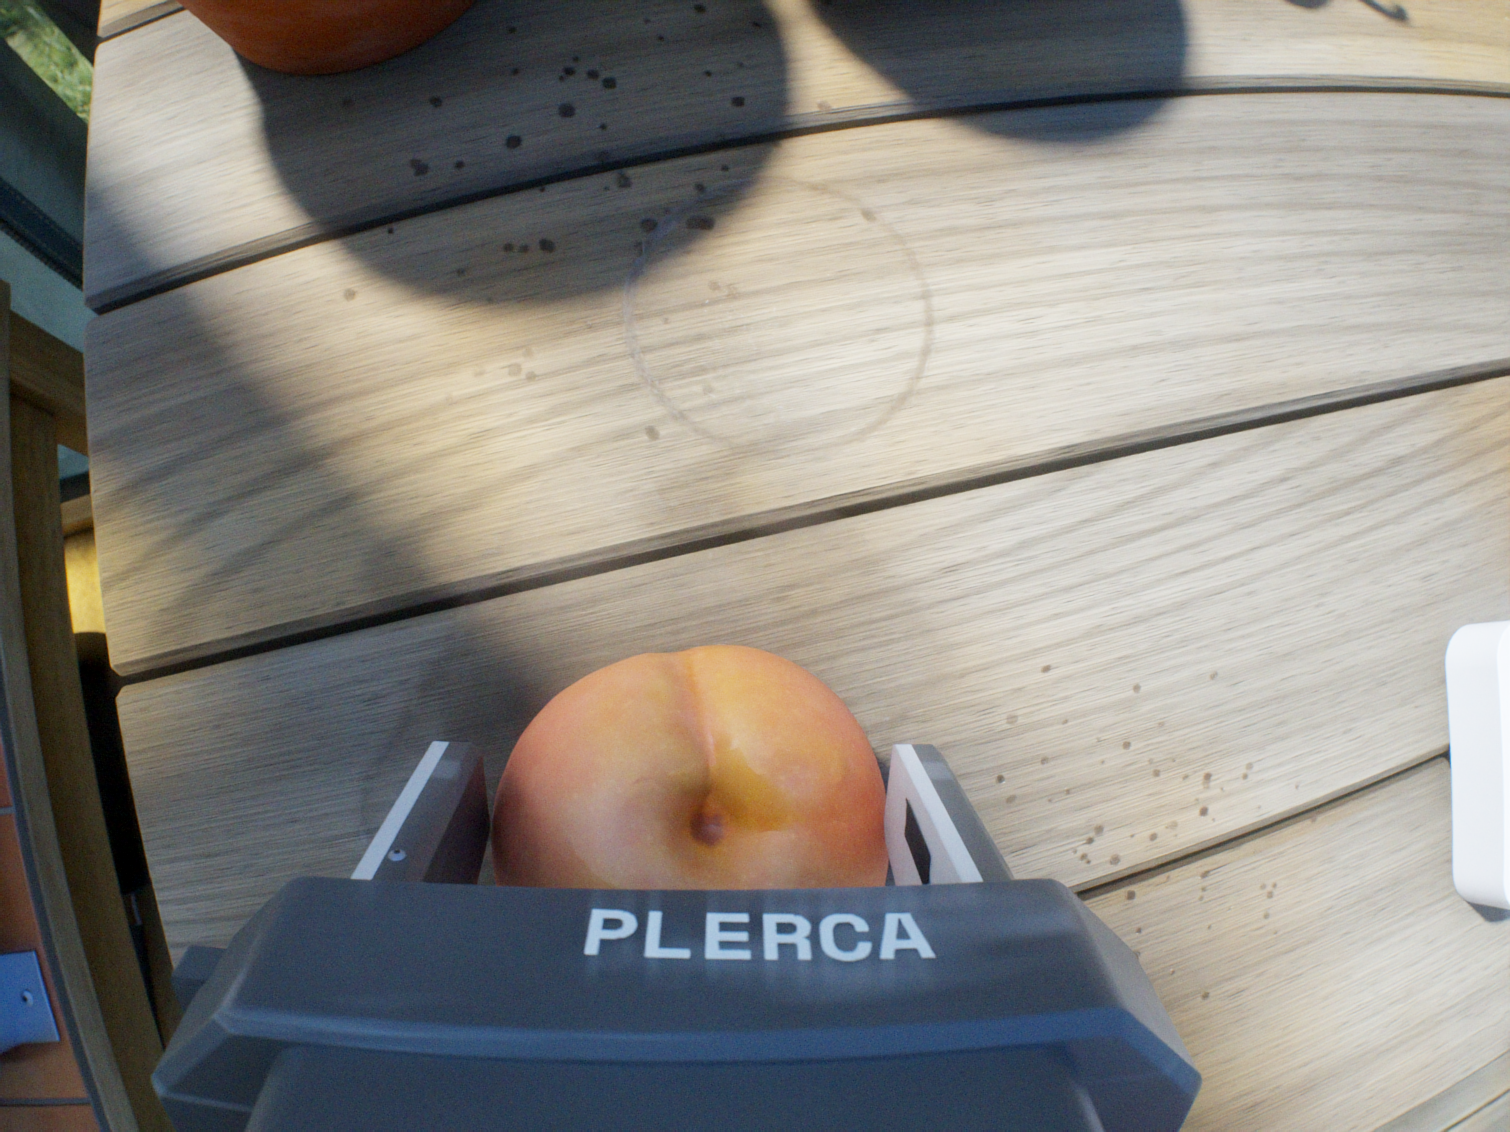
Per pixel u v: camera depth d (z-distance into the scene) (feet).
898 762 0.539
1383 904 0.745
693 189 0.804
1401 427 0.806
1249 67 0.855
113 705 2.228
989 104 0.842
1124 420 0.792
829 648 0.756
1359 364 0.813
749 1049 0.271
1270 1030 0.726
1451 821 0.757
